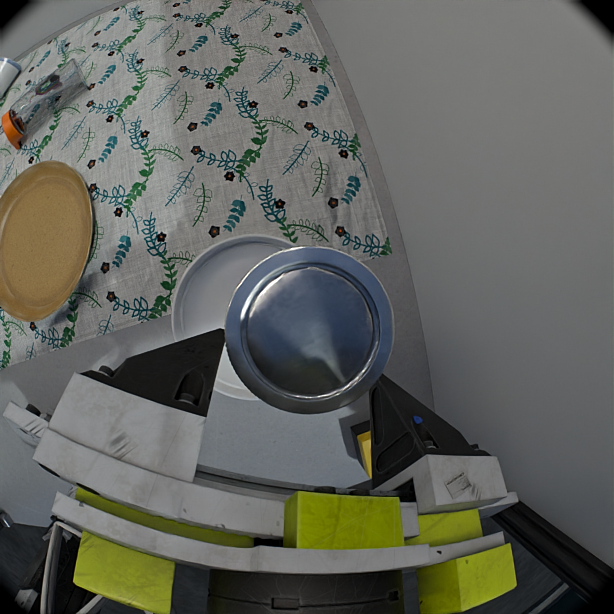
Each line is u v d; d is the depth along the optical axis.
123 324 0.382
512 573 0.059
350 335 0.131
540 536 0.192
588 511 0.150
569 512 0.176
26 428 0.060
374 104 0.373
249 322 0.128
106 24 0.318
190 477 0.066
